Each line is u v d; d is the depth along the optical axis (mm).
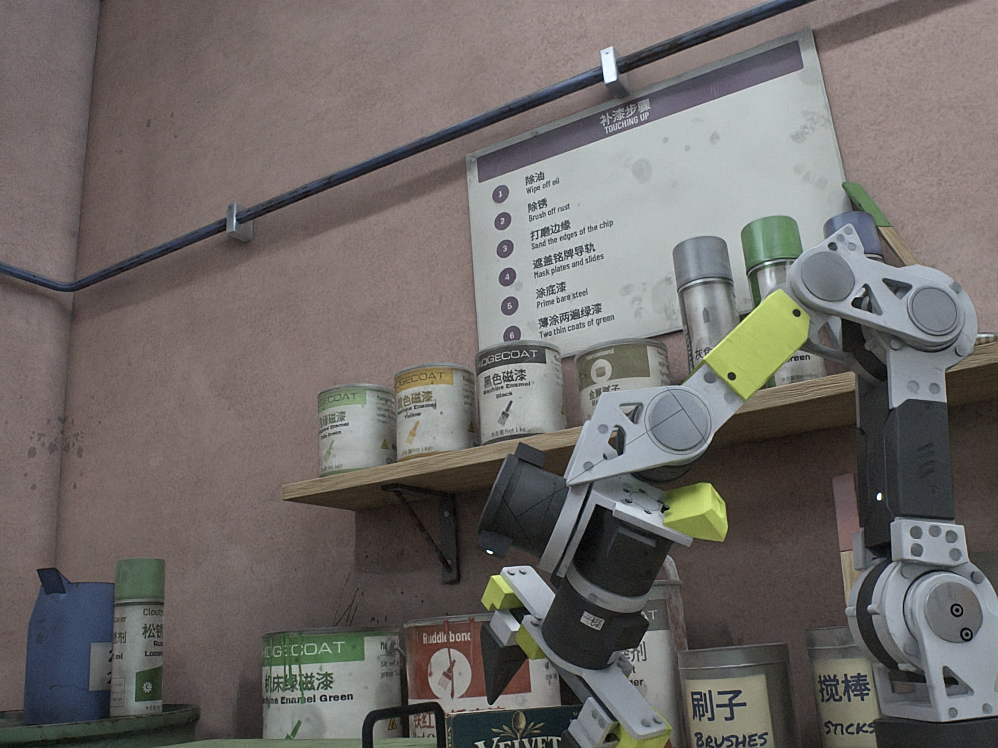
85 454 1640
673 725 836
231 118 1639
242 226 1510
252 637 1331
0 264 1601
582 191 1201
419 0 1454
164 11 1844
